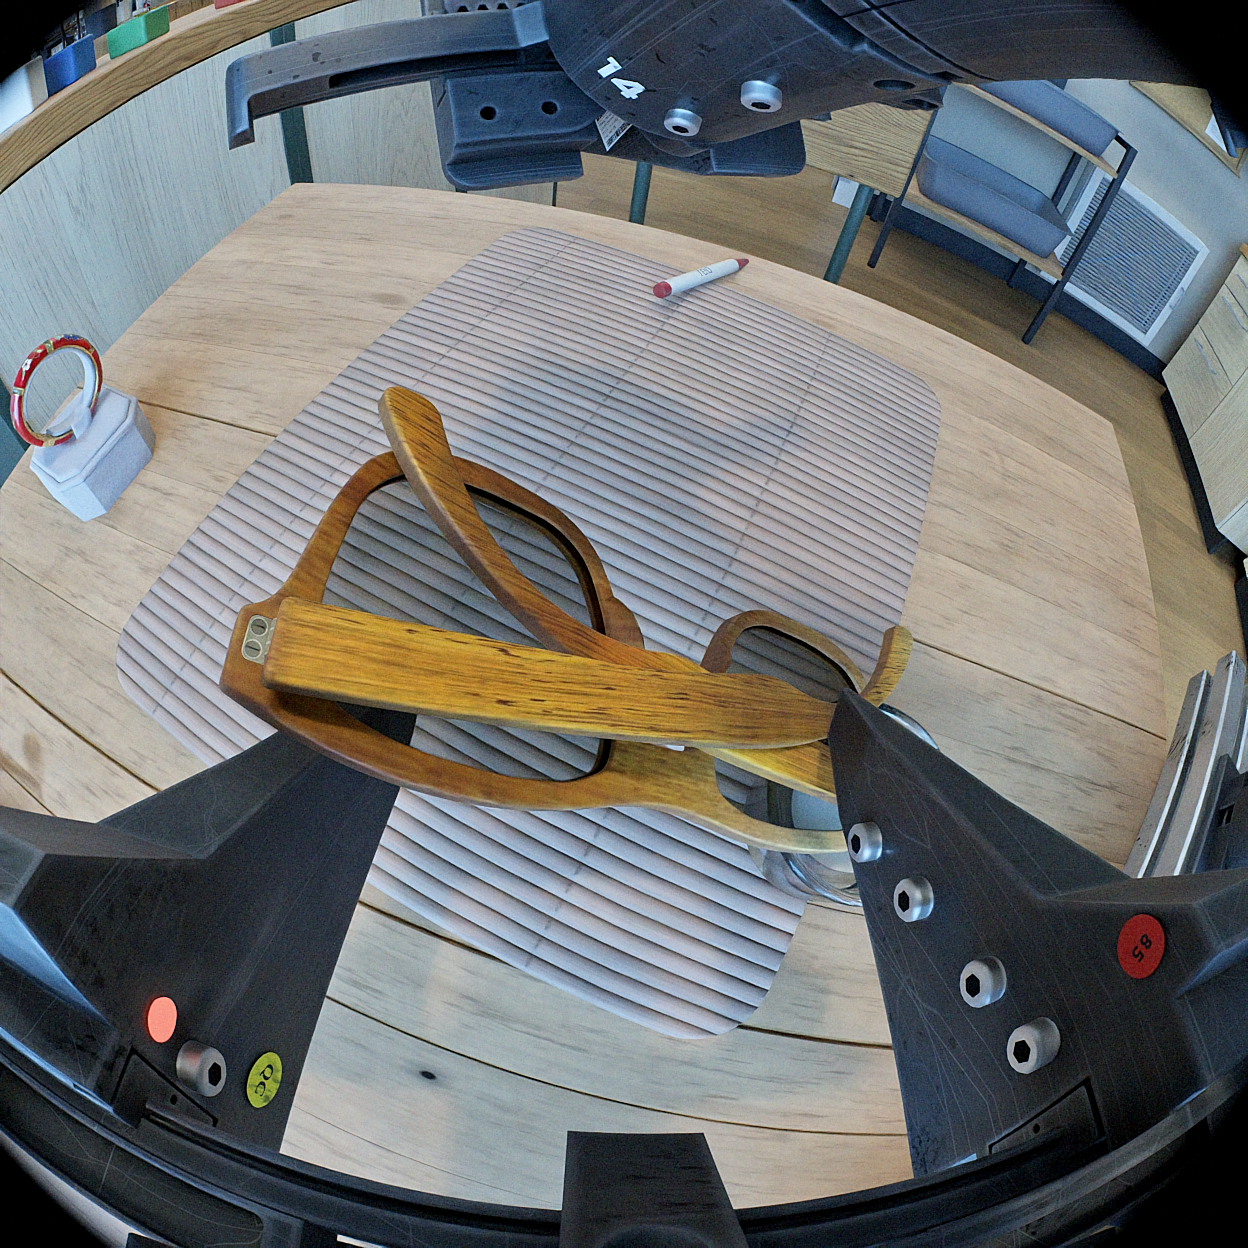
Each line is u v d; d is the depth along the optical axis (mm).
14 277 269
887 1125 151
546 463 251
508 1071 157
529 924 175
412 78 88
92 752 182
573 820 191
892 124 500
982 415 308
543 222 347
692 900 183
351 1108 144
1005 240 1424
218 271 312
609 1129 150
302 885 70
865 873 89
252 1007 57
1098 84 984
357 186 365
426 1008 163
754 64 62
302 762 71
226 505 230
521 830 188
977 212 1409
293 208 350
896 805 82
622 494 248
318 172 564
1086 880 53
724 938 178
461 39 78
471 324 288
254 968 58
